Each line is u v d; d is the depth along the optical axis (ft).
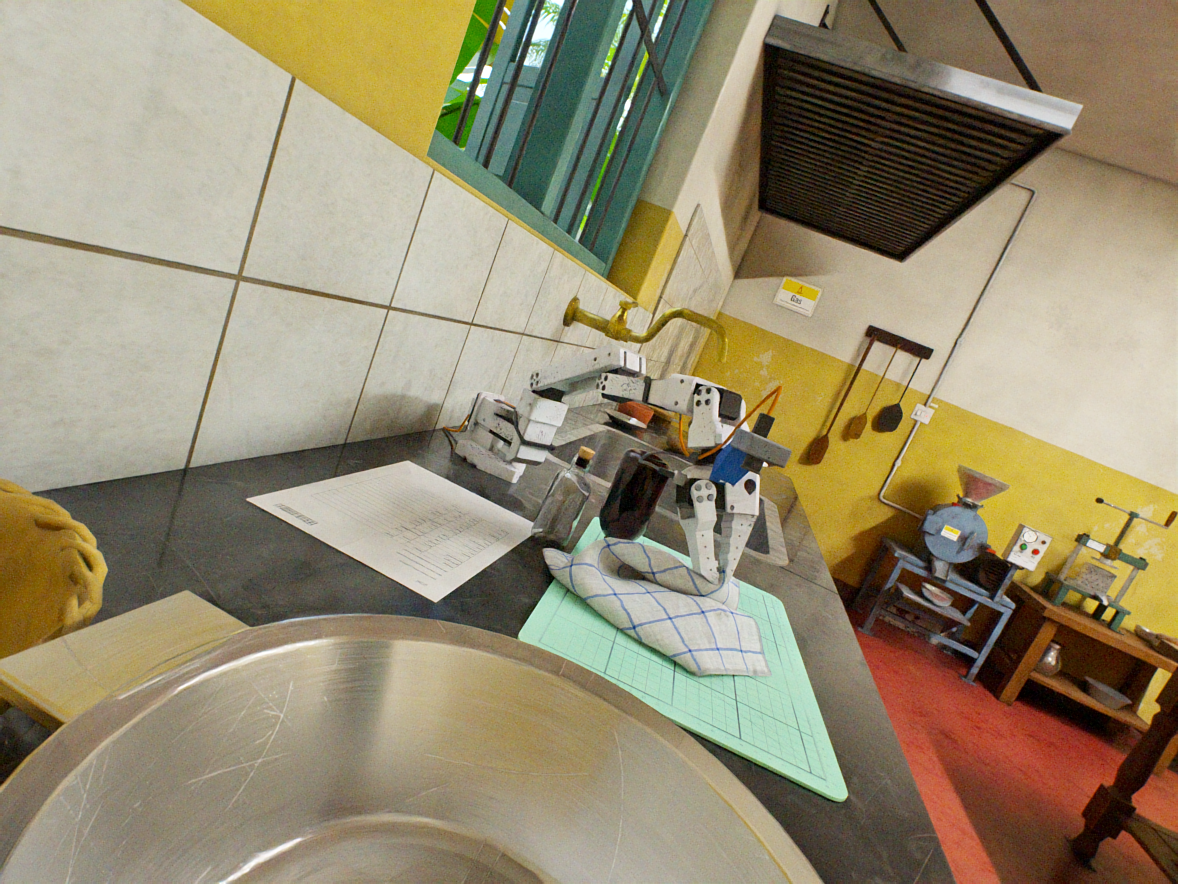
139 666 0.640
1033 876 6.678
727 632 1.750
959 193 8.028
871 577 13.452
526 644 0.968
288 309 1.712
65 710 0.562
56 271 1.138
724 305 13.834
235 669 0.718
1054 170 12.063
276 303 1.662
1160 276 11.813
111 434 1.376
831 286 13.253
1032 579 12.862
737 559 1.857
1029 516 12.761
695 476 1.845
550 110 3.812
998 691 11.762
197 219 1.352
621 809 0.884
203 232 1.378
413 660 0.894
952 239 12.608
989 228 12.428
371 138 1.732
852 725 1.726
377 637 0.866
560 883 0.877
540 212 3.943
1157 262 11.803
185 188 1.298
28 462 1.235
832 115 7.355
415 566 1.597
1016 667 11.550
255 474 1.738
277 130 1.443
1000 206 12.344
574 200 5.632
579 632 1.592
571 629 1.591
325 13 1.471
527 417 2.487
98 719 0.573
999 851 6.875
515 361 3.473
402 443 2.506
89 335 1.241
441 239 2.269
